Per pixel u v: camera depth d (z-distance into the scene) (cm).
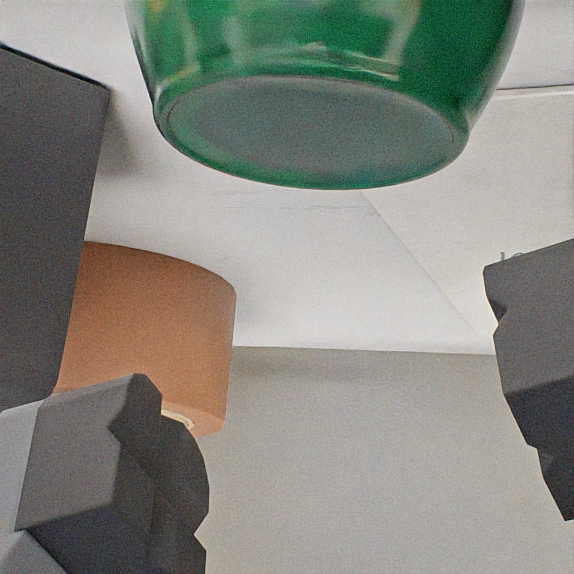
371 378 54.8
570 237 36.6
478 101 17.7
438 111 17.0
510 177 32.5
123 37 27.2
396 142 18.4
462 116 17.4
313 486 54.0
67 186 28.6
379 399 54.5
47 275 28.2
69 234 28.6
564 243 10.9
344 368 55.2
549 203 34.0
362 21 16.1
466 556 52.0
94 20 26.5
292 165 19.6
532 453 52.6
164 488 12.3
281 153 19.2
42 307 28.1
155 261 42.0
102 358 40.6
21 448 11.9
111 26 26.7
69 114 28.8
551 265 10.7
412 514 52.9
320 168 19.6
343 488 53.7
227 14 16.3
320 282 44.0
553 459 10.5
